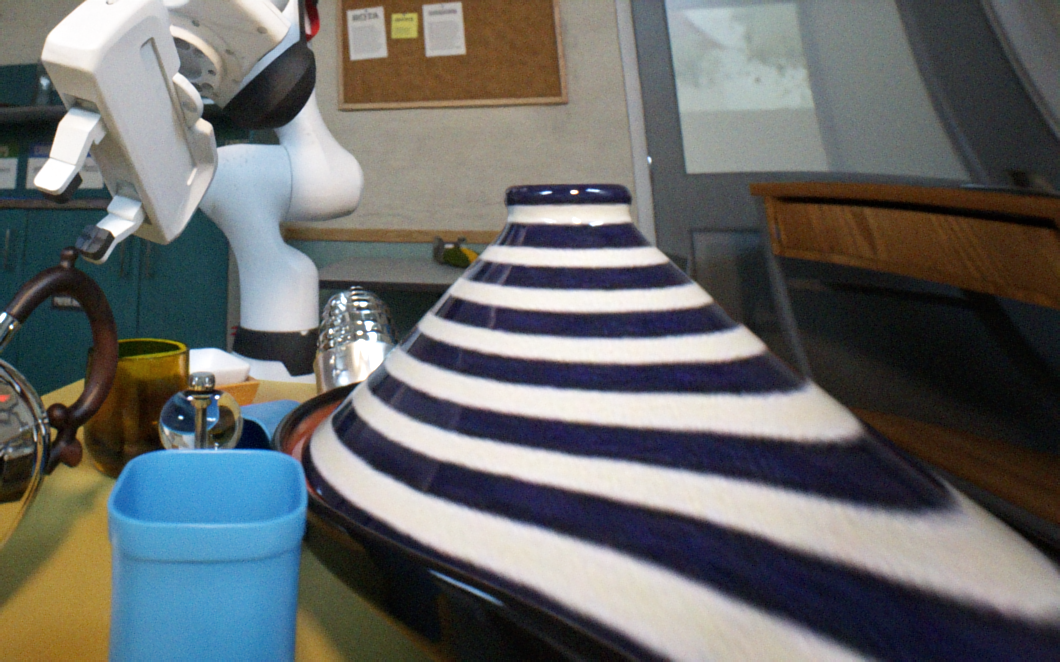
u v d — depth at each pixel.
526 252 0.322
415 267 2.059
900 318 2.036
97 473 0.466
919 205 1.810
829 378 2.038
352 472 0.280
